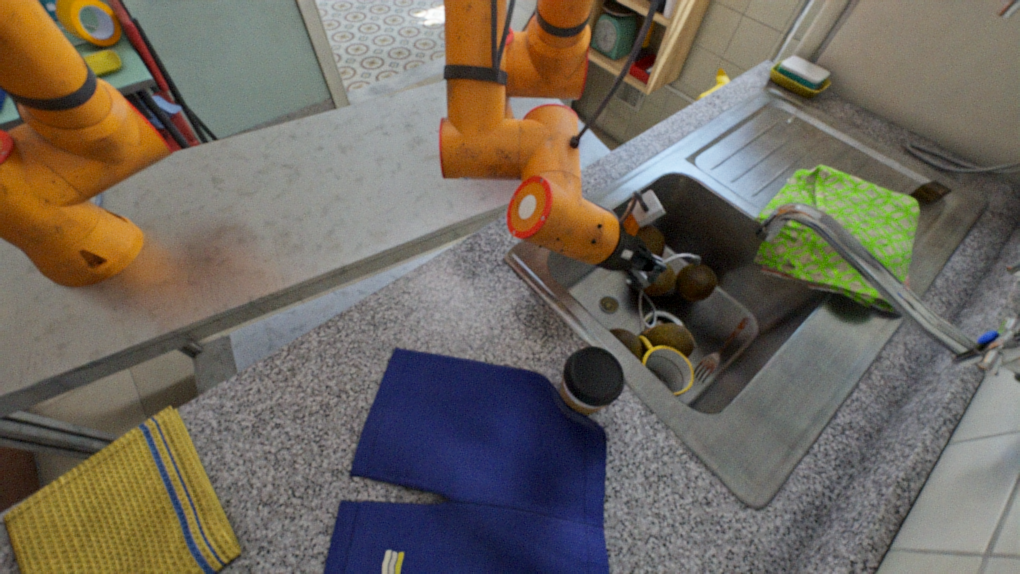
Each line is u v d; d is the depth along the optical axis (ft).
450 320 1.820
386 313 1.827
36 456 4.105
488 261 2.004
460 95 1.551
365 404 1.605
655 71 5.109
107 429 4.267
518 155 1.632
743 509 1.454
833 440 1.596
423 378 1.659
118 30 3.783
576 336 1.800
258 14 5.541
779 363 1.757
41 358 1.951
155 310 2.111
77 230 2.023
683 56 5.297
